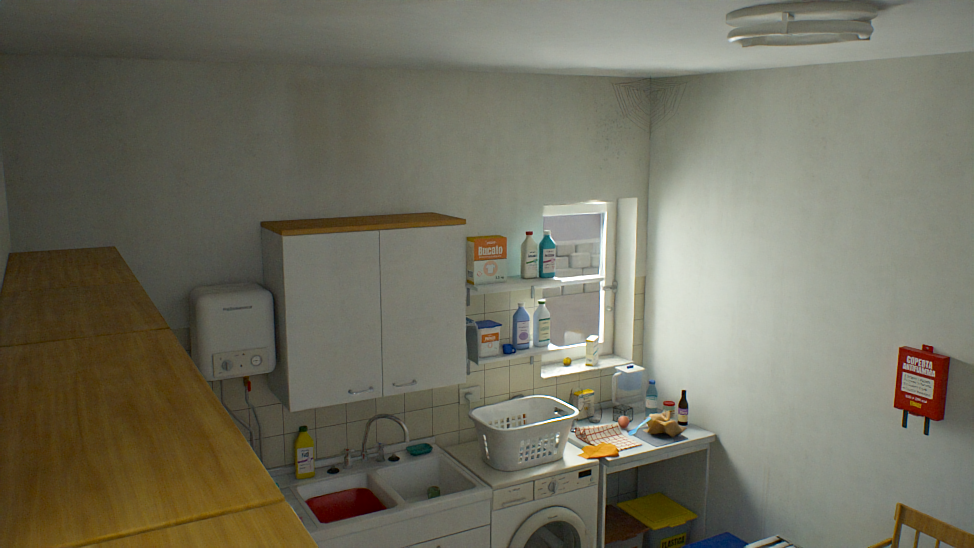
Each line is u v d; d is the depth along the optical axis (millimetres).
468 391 4097
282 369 3341
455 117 3841
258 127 3406
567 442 4082
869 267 3313
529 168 4083
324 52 2902
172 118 3237
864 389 3380
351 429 3822
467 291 4008
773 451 3842
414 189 3794
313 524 3232
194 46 2687
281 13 1925
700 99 4074
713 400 4168
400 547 3376
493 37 2434
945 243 3024
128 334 1646
